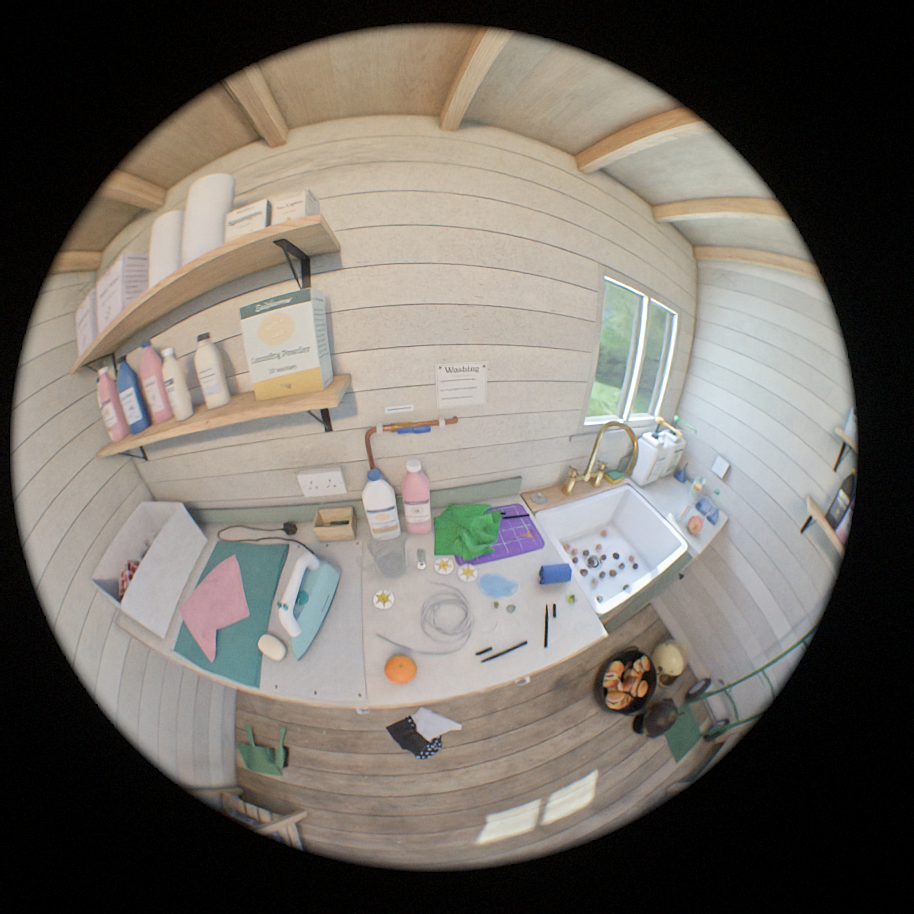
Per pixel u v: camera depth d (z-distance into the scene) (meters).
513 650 0.406
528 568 0.609
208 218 0.172
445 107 0.163
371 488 0.626
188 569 0.477
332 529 0.685
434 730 0.618
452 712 0.714
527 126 0.206
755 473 0.412
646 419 0.898
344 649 0.407
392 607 0.523
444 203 0.391
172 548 0.431
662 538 0.669
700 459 0.782
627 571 0.740
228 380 0.500
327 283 0.453
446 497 0.830
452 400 0.671
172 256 0.199
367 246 0.426
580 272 0.523
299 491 0.725
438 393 0.653
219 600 0.429
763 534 0.309
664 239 0.431
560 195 0.381
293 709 0.609
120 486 0.384
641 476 0.873
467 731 0.607
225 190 0.159
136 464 0.492
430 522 0.738
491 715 0.678
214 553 0.576
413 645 0.434
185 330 0.383
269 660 0.335
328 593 0.507
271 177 0.241
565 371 0.688
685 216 0.241
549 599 0.512
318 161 0.254
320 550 0.667
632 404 0.827
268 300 0.334
